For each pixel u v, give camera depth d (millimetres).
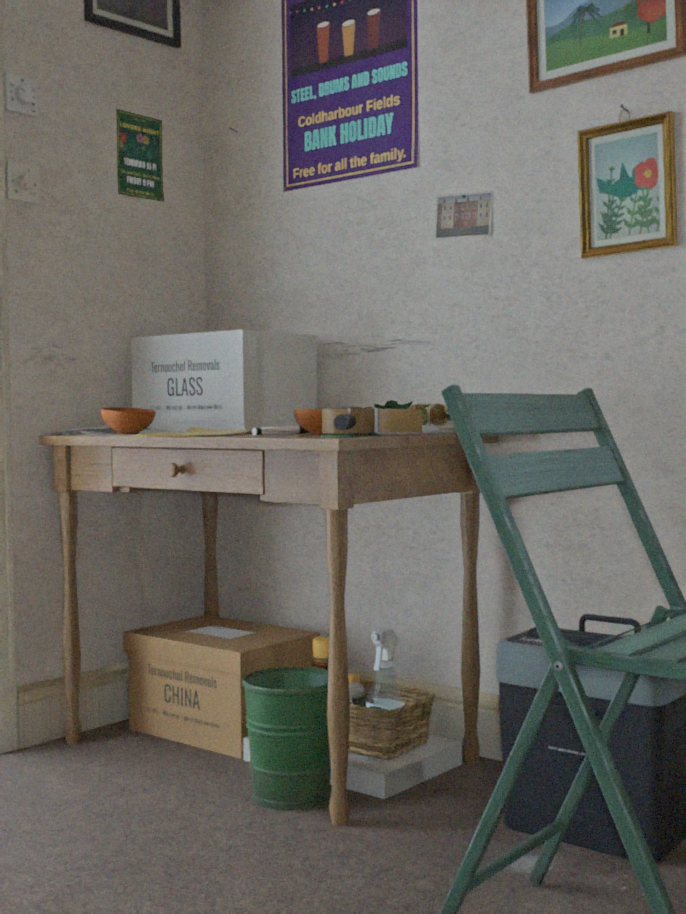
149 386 2674
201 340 2557
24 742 2534
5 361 2473
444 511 2503
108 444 2376
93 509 2697
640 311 2186
